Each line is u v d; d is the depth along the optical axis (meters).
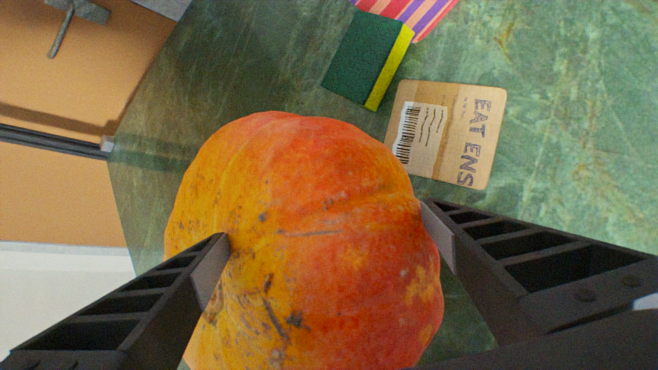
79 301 1.254
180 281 0.111
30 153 0.902
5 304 1.023
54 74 0.804
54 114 0.875
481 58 0.356
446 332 0.342
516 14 0.337
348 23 0.463
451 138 0.361
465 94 0.358
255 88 0.552
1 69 0.708
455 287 0.344
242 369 0.151
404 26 0.381
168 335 0.095
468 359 0.051
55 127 0.902
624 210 0.264
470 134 0.350
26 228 1.058
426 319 0.141
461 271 0.111
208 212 0.173
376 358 0.131
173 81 0.709
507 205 0.325
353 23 0.416
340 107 0.453
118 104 0.977
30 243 1.103
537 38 0.323
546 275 0.088
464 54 0.367
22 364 0.070
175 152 0.664
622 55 0.274
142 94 0.790
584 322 0.060
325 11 0.490
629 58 0.270
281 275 0.137
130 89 0.967
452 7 0.380
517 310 0.072
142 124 0.766
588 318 0.060
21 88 0.770
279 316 0.135
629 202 0.262
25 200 0.989
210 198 0.172
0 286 1.051
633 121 0.266
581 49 0.297
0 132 0.643
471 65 0.361
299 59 0.506
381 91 0.408
